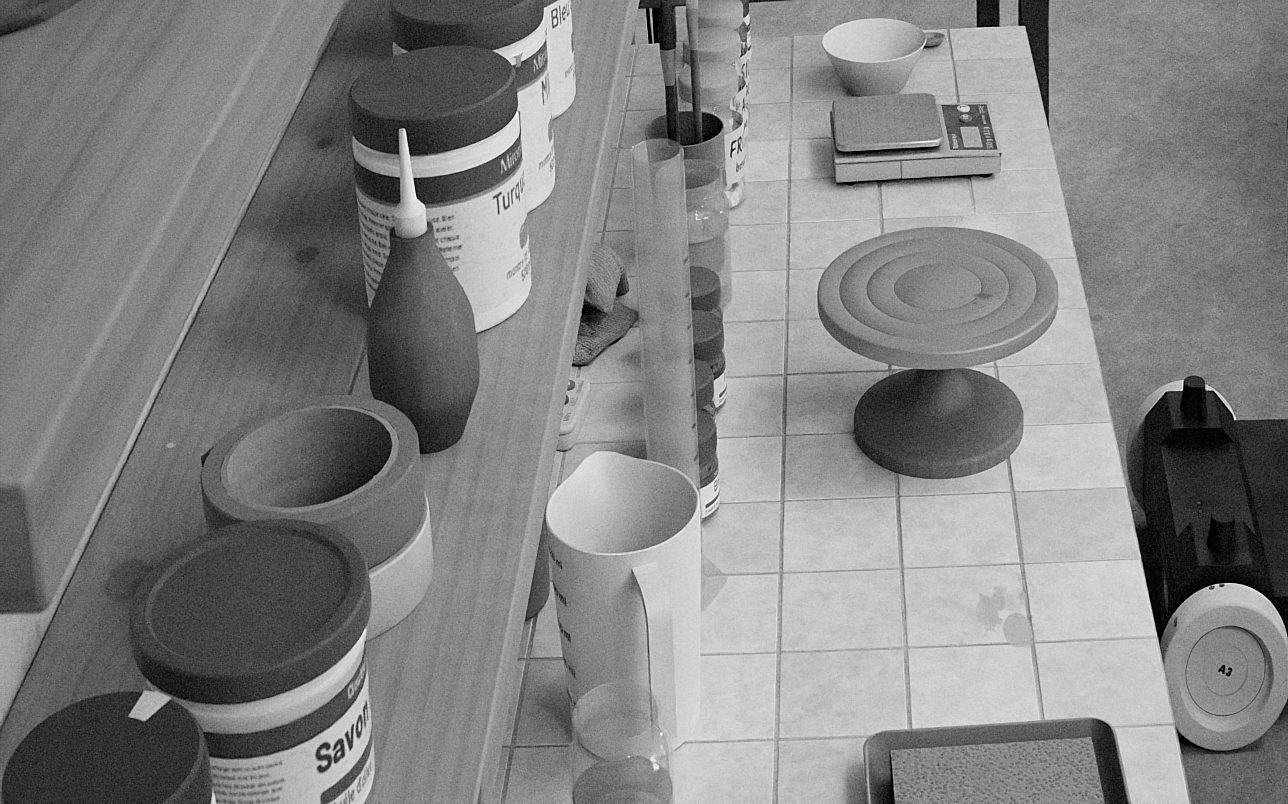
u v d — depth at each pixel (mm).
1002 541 1815
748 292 2218
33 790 713
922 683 1668
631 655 1577
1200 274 4327
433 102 1122
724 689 1683
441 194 1121
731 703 1668
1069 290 2167
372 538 926
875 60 2662
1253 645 3065
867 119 2437
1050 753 1542
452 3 1241
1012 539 1817
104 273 451
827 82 2653
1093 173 4750
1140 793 1539
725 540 1852
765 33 5581
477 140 1121
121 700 752
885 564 1803
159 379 1145
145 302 454
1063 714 1621
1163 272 4346
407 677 911
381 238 1141
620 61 1465
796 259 2270
